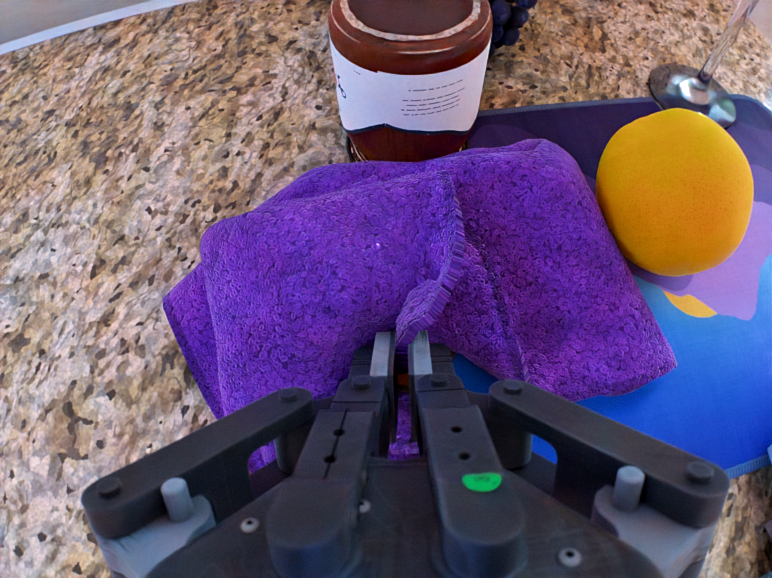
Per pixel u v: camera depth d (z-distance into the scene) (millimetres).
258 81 266
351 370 145
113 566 84
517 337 189
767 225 216
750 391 181
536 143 200
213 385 185
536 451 176
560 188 176
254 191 231
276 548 64
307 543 63
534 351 186
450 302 171
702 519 74
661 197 160
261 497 86
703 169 152
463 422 96
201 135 249
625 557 65
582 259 179
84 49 291
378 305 161
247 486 105
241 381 157
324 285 155
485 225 187
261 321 156
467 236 178
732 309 198
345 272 157
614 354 177
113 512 80
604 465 90
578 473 96
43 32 299
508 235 186
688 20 291
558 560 66
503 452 116
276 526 67
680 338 193
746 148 238
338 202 169
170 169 240
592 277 179
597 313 180
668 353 178
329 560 65
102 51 288
